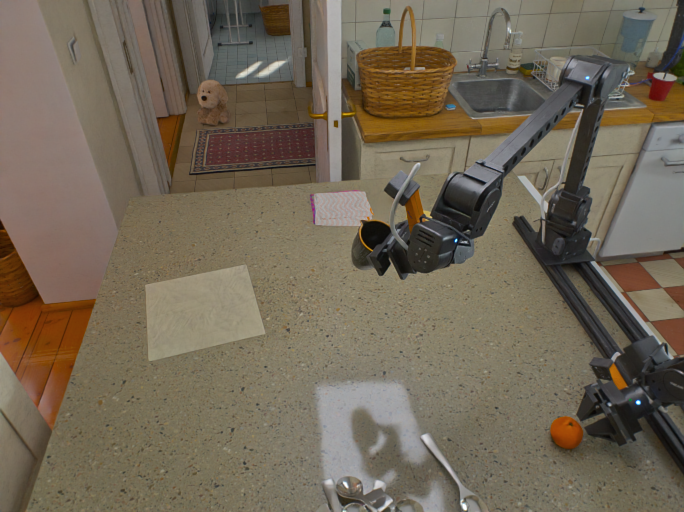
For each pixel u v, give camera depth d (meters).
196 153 3.651
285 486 0.915
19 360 2.222
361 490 0.887
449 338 1.184
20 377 2.152
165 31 3.788
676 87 2.306
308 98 4.444
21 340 2.311
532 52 2.468
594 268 1.327
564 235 1.319
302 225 1.531
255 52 5.401
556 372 1.107
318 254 1.424
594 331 1.161
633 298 2.506
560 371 1.109
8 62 1.745
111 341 1.180
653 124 2.155
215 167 3.495
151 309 1.259
